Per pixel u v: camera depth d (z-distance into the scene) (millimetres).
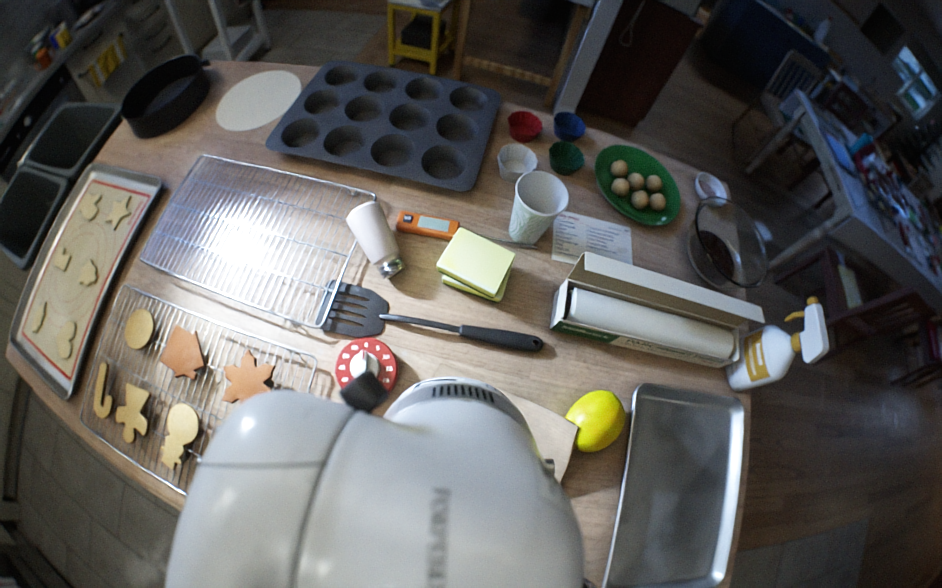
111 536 781
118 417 349
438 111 657
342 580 63
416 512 74
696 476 485
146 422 362
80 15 842
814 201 2381
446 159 644
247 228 537
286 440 81
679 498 468
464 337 516
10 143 578
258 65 705
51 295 394
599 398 458
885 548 1176
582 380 527
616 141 754
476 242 522
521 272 583
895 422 1639
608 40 1700
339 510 72
